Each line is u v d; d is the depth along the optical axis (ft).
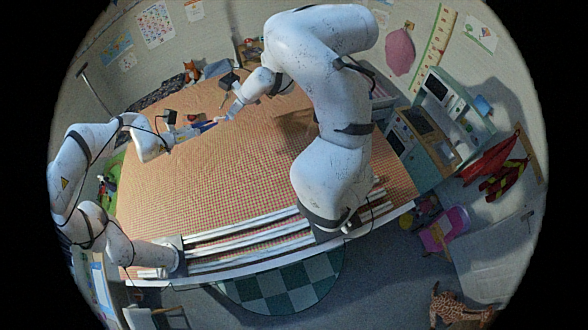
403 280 3.681
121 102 5.217
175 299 3.410
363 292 3.656
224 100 3.218
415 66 4.036
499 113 1.935
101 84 3.557
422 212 4.513
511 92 1.342
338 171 0.772
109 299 1.296
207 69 5.361
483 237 2.496
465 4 1.197
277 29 0.524
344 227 1.823
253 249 1.939
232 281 3.858
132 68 4.404
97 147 0.688
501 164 2.026
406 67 4.188
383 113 5.799
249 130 2.816
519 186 1.605
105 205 3.190
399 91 5.195
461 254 3.300
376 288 3.673
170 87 5.442
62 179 0.277
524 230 1.081
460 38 2.086
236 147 2.658
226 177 2.411
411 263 3.892
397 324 3.016
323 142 0.845
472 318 1.491
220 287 3.752
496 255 1.929
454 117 3.003
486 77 1.936
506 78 1.332
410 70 4.303
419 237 4.237
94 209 0.776
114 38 2.654
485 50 1.560
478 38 1.556
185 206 2.196
